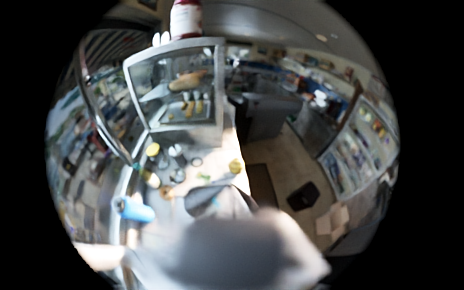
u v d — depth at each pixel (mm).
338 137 1088
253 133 1724
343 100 952
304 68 1788
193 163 600
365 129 515
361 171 518
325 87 1358
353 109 668
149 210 343
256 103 1149
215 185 181
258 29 1237
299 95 1978
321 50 858
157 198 434
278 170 1587
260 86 3540
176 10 106
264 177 1507
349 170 844
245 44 2622
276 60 2972
